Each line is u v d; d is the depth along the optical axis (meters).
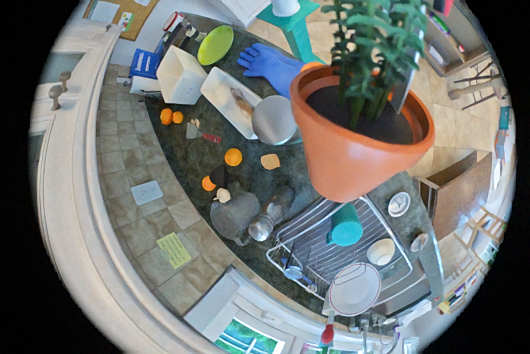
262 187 0.467
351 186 0.064
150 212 0.321
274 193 0.371
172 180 0.479
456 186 0.396
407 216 0.290
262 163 0.448
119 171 0.296
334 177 0.065
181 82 0.368
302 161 0.407
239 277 0.345
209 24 0.470
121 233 0.193
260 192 0.472
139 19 0.471
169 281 0.210
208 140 0.531
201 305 0.206
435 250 0.212
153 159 0.461
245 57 0.408
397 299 0.367
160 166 0.471
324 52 1.079
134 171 0.354
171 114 0.586
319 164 0.068
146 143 0.473
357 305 0.201
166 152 0.531
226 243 0.446
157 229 0.303
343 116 0.060
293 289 0.430
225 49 0.446
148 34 0.708
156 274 0.198
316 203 0.385
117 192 0.253
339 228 0.270
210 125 0.518
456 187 0.396
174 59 0.457
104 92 0.336
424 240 0.232
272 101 0.171
